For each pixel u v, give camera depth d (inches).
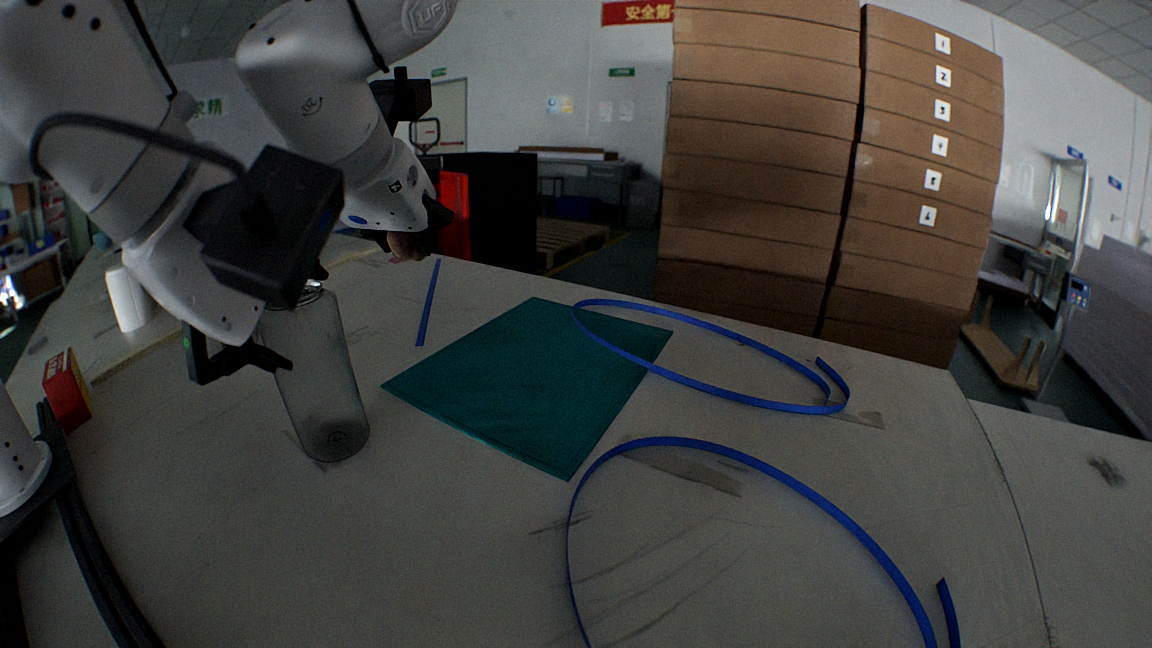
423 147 112.79
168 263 5.16
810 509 11.32
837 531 10.29
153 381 13.95
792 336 23.78
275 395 15.35
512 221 92.03
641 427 15.67
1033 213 109.20
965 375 67.85
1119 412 33.91
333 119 8.17
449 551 9.85
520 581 9.21
